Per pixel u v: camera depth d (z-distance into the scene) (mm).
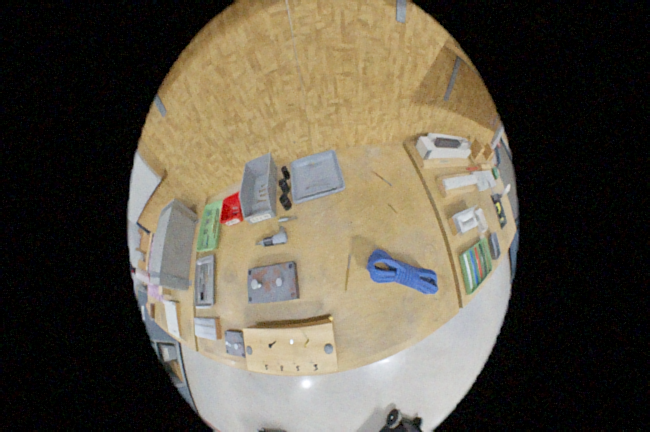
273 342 235
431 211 350
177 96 146
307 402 773
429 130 412
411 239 331
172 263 288
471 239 293
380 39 183
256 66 206
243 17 99
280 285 296
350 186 411
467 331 711
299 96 298
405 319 265
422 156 397
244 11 88
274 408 744
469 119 314
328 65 242
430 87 265
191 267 376
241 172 456
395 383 745
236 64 183
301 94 294
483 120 276
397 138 453
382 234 347
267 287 303
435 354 751
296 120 354
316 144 440
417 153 415
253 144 380
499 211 269
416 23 115
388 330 264
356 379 822
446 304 252
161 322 283
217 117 264
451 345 728
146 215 359
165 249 263
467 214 300
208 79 174
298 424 674
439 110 328
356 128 408
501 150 777
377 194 391
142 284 629
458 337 730
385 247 334
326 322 260
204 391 705
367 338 265
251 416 678
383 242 340
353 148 468
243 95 251
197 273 352
